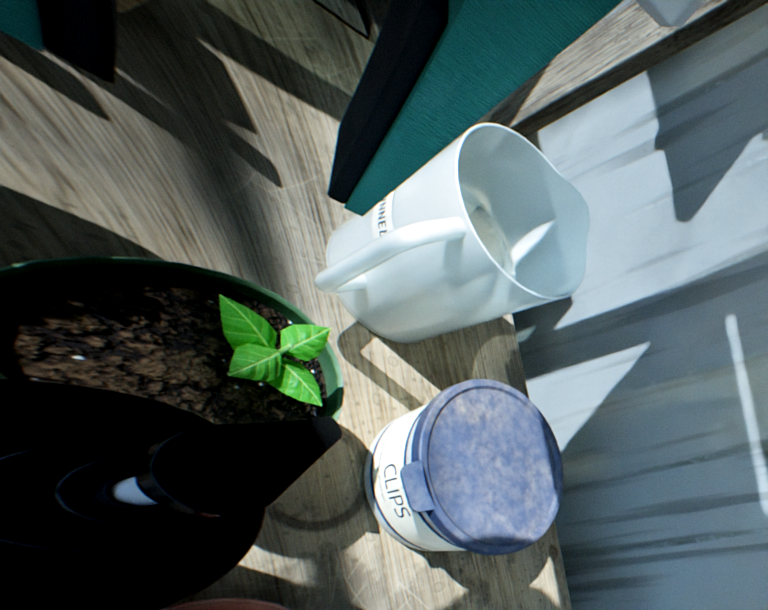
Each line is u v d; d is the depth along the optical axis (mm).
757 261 787
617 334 724
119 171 326
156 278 260
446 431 372
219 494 141
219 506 140
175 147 344
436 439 364
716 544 690
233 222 352
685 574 712
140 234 323
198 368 259
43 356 236
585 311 916
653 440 715
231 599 298
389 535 400
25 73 321
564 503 783
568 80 467
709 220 656
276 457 152
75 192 314
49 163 313
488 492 393
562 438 960
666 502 716
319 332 264
